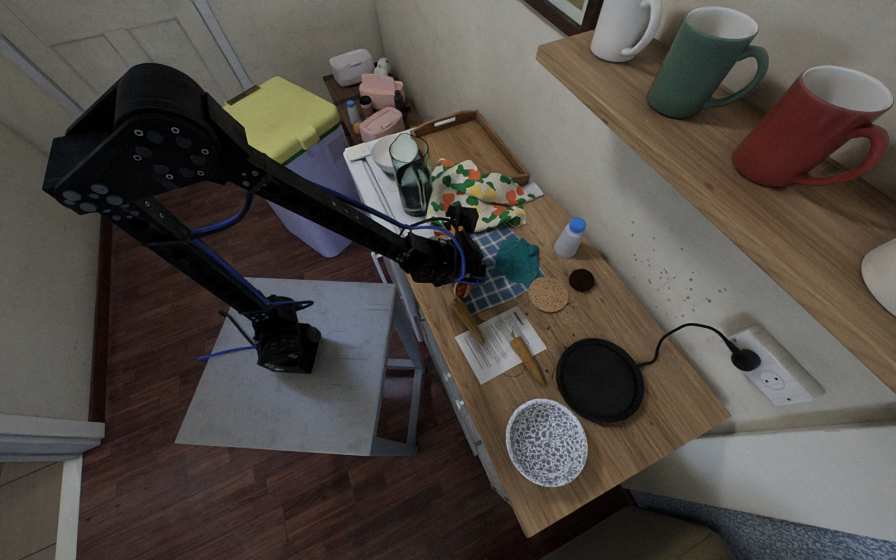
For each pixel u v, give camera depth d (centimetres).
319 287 81.3
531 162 102.1
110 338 168.8
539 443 64.6
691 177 39.0
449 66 129.4
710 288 62.2
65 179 25.0
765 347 54.2
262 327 56.2
